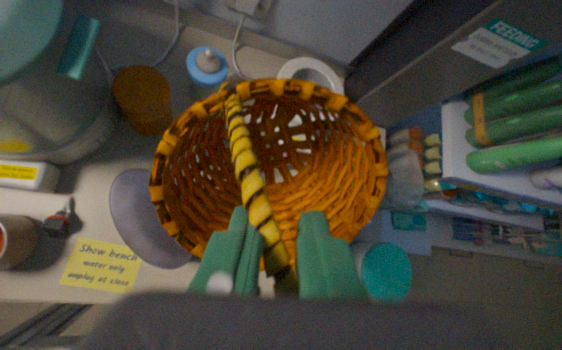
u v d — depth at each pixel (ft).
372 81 1.778
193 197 0.844
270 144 0.987
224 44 1.867
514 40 1.193
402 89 1.659
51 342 1.260
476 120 1.697
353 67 2.018
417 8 1.460
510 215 3.046
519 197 1.853
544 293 6.686
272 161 1.021
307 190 1.035
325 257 0.258
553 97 1.430
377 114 2.011
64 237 1.343
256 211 0.318
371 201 0.750
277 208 1.027
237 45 1.899
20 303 3.466
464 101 1.840
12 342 1.216
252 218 0.318
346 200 0.888
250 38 1.844
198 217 0.835
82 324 3.622
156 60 1.689
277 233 0.313
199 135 0.808
